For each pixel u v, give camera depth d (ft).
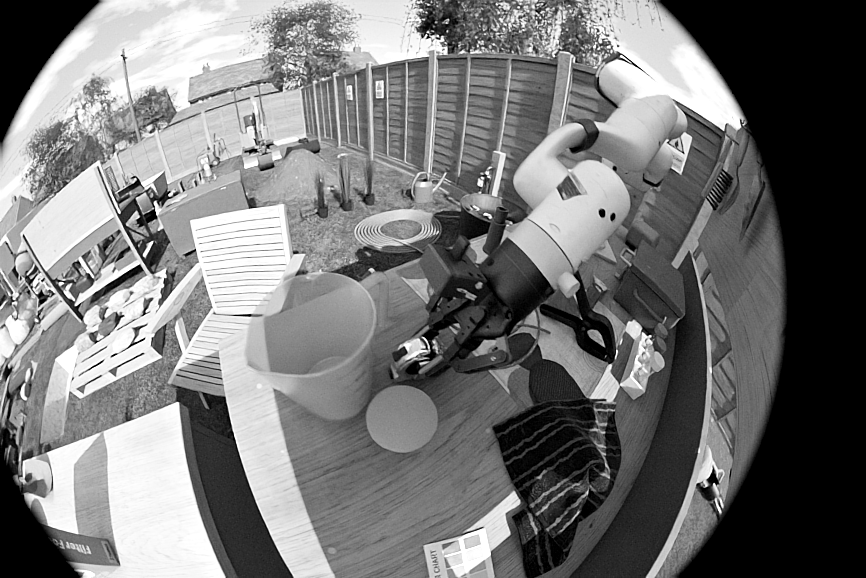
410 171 10.929
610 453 0.598
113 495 0.422
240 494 0.965
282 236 3.255
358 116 12.595
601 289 1.298
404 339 1.173
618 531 0.319
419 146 9.599
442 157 8.766
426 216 7.925
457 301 0.840
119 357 3.474
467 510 0.625
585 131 0.572
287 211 8.567
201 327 3.481
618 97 0.480
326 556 0.512
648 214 3.119
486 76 5.121
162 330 4.585
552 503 0.537
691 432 0.322
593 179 0.470
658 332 0.796
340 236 7.145
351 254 6.448
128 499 0.451
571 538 0.381
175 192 6.538
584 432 0.683
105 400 3.036
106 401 3.040
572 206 0.521
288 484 0.703
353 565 0.491
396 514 0.637
